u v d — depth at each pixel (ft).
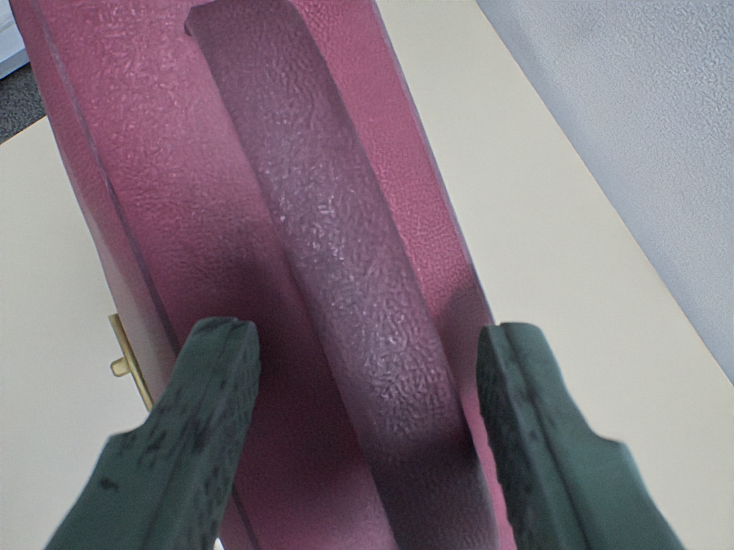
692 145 0.965
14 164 0.971
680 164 1.013
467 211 1.124
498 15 1.158
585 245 1.172
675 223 1.117
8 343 0.965
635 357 1.191
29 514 0.968
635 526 0.232
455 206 1.120
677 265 1.190
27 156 0.975
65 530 0.227
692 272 1.166
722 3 0.775
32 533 0.969
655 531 0.230
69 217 0.986
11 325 0.967
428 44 1.113
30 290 0.973
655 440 1.197
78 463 0.984
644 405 1.193
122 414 0.998
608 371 1.178
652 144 1.037
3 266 0.966
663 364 1.203
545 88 1.180
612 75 1.012
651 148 1.045
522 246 1.146
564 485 0.254
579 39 1.022
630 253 1.191
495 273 1.134
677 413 1.208
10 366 0.966
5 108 3.423
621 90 1.017
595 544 0.224
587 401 1.168
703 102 0.896
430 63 1.114
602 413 1.175
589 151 1.192
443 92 1.118
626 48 0.951
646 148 1.055
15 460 0.965
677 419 1.208
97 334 0.992
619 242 1.187
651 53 0.917
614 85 1.023
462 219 1.122
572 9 0.993
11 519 0.963
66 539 0.223
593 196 1.177
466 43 1.128
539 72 1.165
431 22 1.115
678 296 1.252
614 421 1.179
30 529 0.968
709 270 1.121
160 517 0.235
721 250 1.062
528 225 1.149
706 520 1.218
